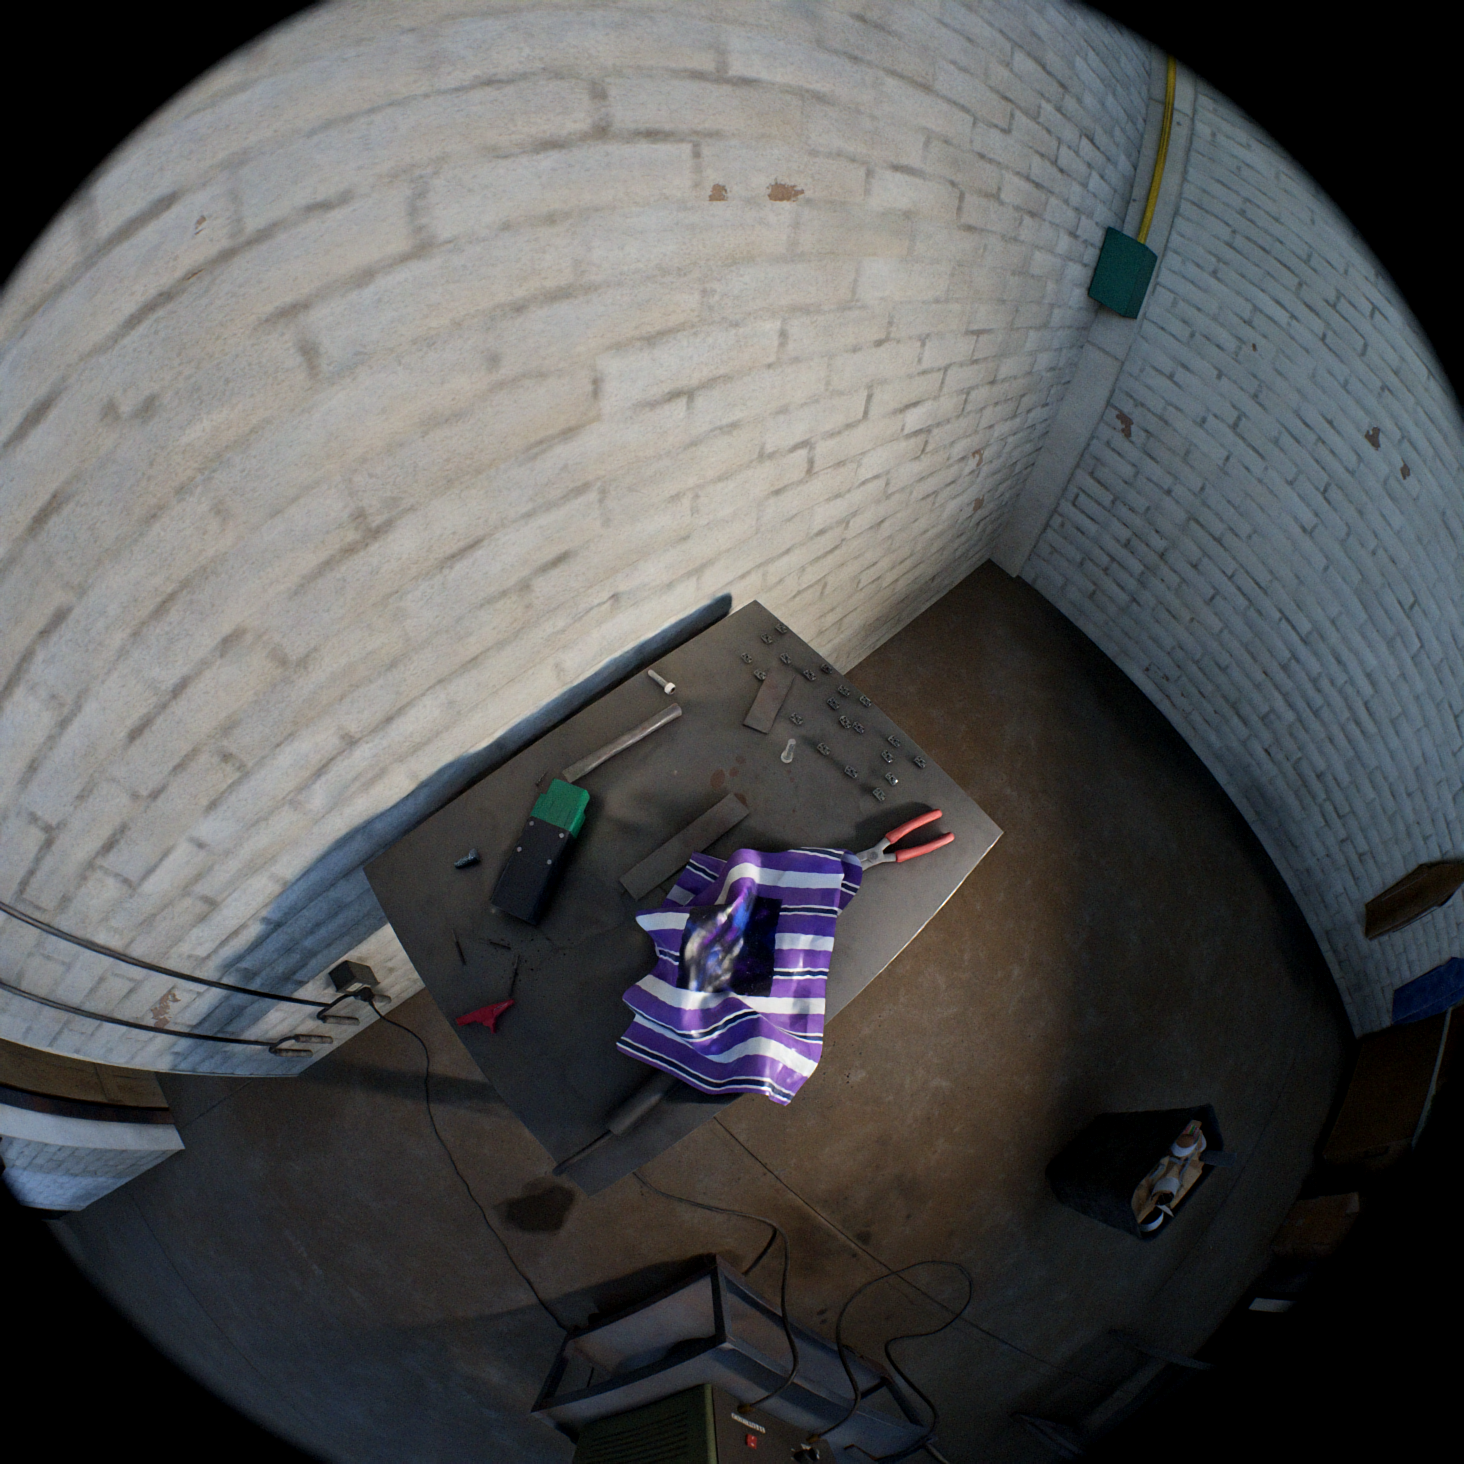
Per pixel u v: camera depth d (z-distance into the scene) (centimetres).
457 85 13.9
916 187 44.4
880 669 194.7
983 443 127.2
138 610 28.6
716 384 60.5
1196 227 51.5
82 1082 55.1
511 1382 64.7
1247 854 154.5
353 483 39.9
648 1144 55.5
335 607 47.5
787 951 66.6
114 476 19.6
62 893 30.1
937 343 79.1
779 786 80.0
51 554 17.3
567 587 71.1
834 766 81.7
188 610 33.3
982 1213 101.7
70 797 28.5
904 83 25.9
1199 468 117.7
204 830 48.8
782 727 84.7
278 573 39.4
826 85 25.3
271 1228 81.4
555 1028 62.8
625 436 58.1
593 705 86.1
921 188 44.8
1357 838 97.7
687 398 59.6
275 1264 71.8
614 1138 55.7
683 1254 101.0
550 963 67.1
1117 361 117.2
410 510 46.9
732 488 78.4
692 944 59.9
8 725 18.1
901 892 72.3
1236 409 89.7
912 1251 97.6
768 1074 53.0
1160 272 78.5
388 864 72.4
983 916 151.1
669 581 86.2
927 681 192.8
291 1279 70.0
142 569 26.9
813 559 113.6
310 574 42.9
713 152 31.1
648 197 33.7
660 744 83.0
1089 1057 124.4
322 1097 115.0
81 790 30.1
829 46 19.4
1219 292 64.1
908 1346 75.0
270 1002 82.9
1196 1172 61.2
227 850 54.6
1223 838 159.3
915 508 129.1
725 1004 60.2
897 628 197.6
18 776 20.8
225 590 35.7
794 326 58.6
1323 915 121.1
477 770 85.9
